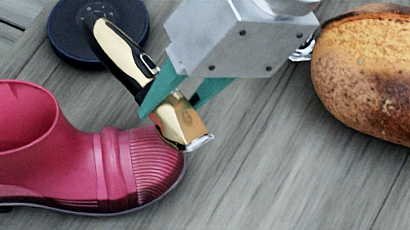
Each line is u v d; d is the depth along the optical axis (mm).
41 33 1153
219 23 796
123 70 926
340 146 1027
